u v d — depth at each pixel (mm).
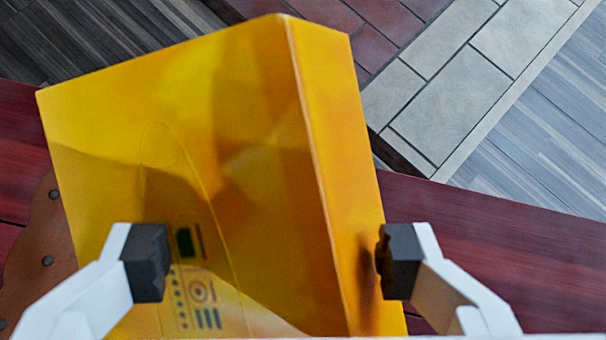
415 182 424
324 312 128
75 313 108
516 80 1085
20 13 1008
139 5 1048
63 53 990
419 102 1037
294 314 132
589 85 1119
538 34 1135
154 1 1056
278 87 123
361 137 160
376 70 1051
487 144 1037
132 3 1048
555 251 418
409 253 131
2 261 363
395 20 1100
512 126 1059
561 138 1064
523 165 1031
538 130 1064
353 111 157
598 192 1031
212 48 129
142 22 1035
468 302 118
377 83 1040
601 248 424
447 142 1014
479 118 1042
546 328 395
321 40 140
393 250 132
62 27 1009
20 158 390
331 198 129
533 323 395
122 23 1029
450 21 1117
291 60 121
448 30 1108
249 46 124
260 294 135
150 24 1036
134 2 1049
